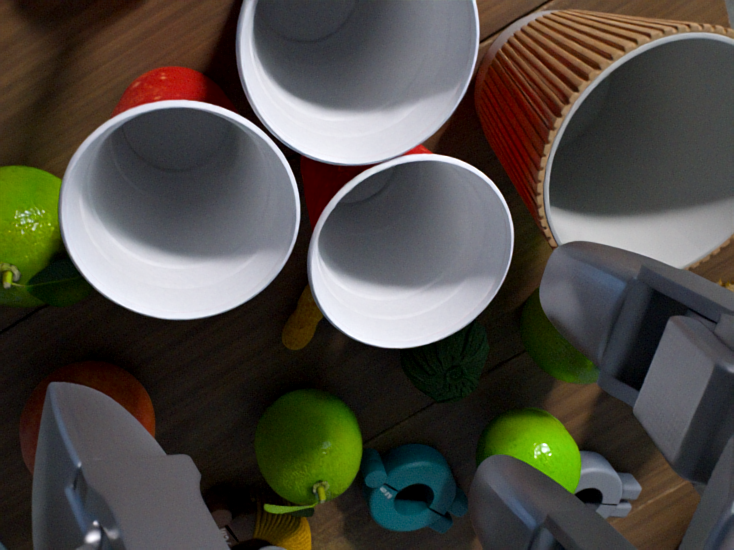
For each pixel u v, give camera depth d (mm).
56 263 318
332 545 517
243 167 340
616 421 522
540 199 297
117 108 308
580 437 521
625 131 388
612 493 524
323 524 506
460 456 505
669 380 133
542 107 297
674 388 131
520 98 320
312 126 283
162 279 299
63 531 96
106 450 103
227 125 369
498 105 345
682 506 579
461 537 541
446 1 270
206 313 290
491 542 185
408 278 346
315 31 358
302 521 482
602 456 529
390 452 484
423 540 534
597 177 385
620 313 159
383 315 326
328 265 330
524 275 449
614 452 535
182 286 298
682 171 354
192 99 279
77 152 252
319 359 445
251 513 463
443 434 493
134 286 289
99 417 111
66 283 327
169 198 350
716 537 81
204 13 345
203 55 353
